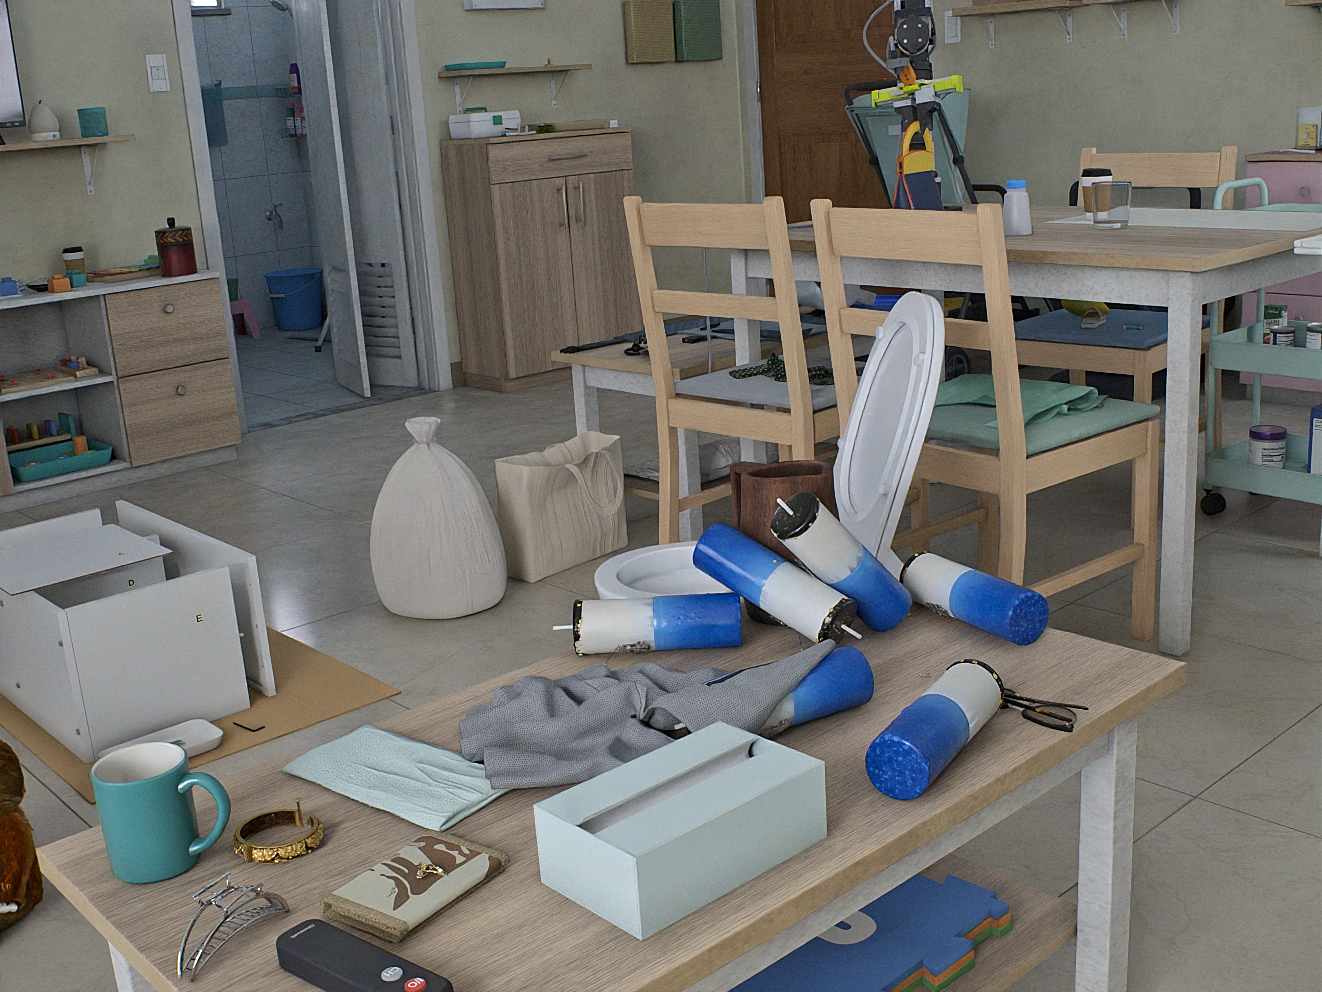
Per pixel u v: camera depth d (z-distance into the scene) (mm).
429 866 1155
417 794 1295
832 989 1446
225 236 7416
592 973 1024
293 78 7331
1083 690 1437
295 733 2553
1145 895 1872
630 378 3472
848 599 1541
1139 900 1861
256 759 2457
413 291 5529
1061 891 1897
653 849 1053
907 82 2810
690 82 6203
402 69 5265
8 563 2685
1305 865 1910
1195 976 1694
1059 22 5143
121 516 3095
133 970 1252
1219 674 2536
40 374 4369
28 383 4221
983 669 1359
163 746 1224
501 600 3176
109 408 4417
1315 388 4354
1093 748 1467
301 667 2847
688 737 1232
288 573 3463
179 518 4018
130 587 2795
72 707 2449
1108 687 1440
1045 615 1564
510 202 5277
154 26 4617
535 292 5419
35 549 2765
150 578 2821
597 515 3401
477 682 2730
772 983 1462
